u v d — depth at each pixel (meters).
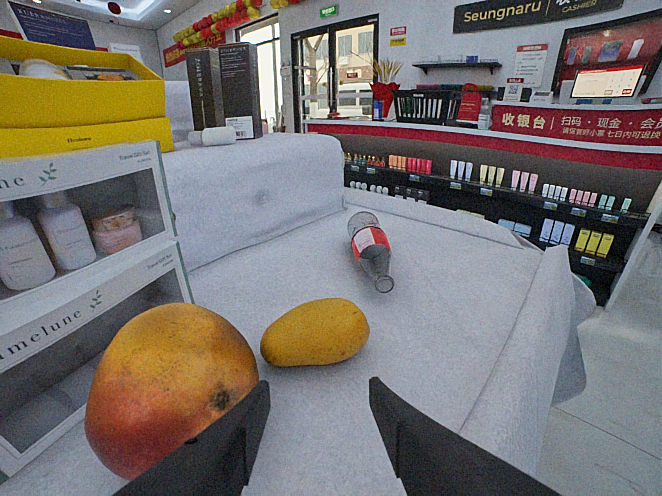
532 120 1.443
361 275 0.472
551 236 1.630
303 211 0.657
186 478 0.057
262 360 0.315
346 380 0.290
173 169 0.428
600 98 1.257
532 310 0.350
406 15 3.411
